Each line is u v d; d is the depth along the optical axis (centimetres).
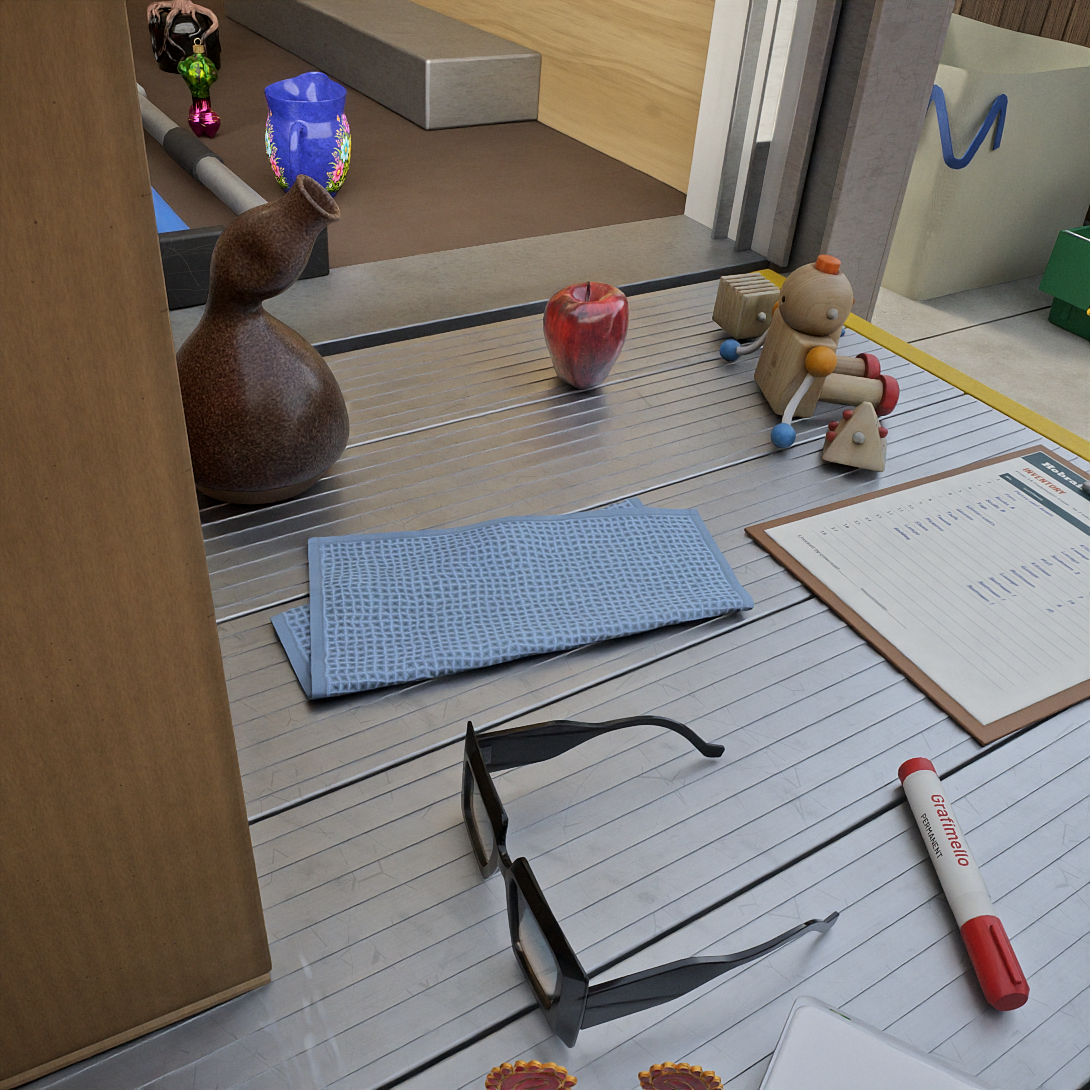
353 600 64.2
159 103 155.6
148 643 32.0
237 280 65.7
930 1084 39.1
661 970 41.9
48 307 25.0
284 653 61.7
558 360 88.4
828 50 104.2
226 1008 43.9
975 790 56.8
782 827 53.9
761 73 112.9
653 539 72.5
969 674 63.6
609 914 49.0
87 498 28.3
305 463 70.7
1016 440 89.3
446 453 80.9
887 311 337.0
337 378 89.4
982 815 55.2
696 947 47.7
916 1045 44.6
